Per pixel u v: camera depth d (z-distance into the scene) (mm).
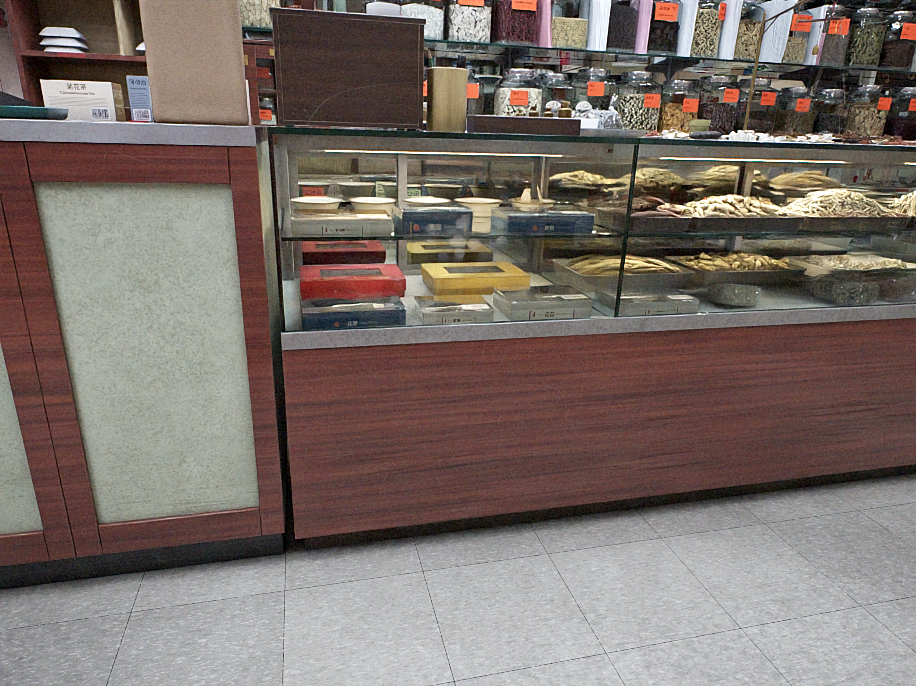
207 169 1102
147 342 1187
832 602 1354
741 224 1431
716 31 3082
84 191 1077
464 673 1148
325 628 1241
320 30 1096
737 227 1433
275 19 1074
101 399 1201
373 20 1112
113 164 1065
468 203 1527
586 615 1296
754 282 1787
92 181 1066
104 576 1361
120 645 1185
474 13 2780
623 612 1307
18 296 1097
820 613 1321
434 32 2760
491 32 2968
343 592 1338
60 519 1249
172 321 1185
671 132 1713
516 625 1263
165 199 1112
